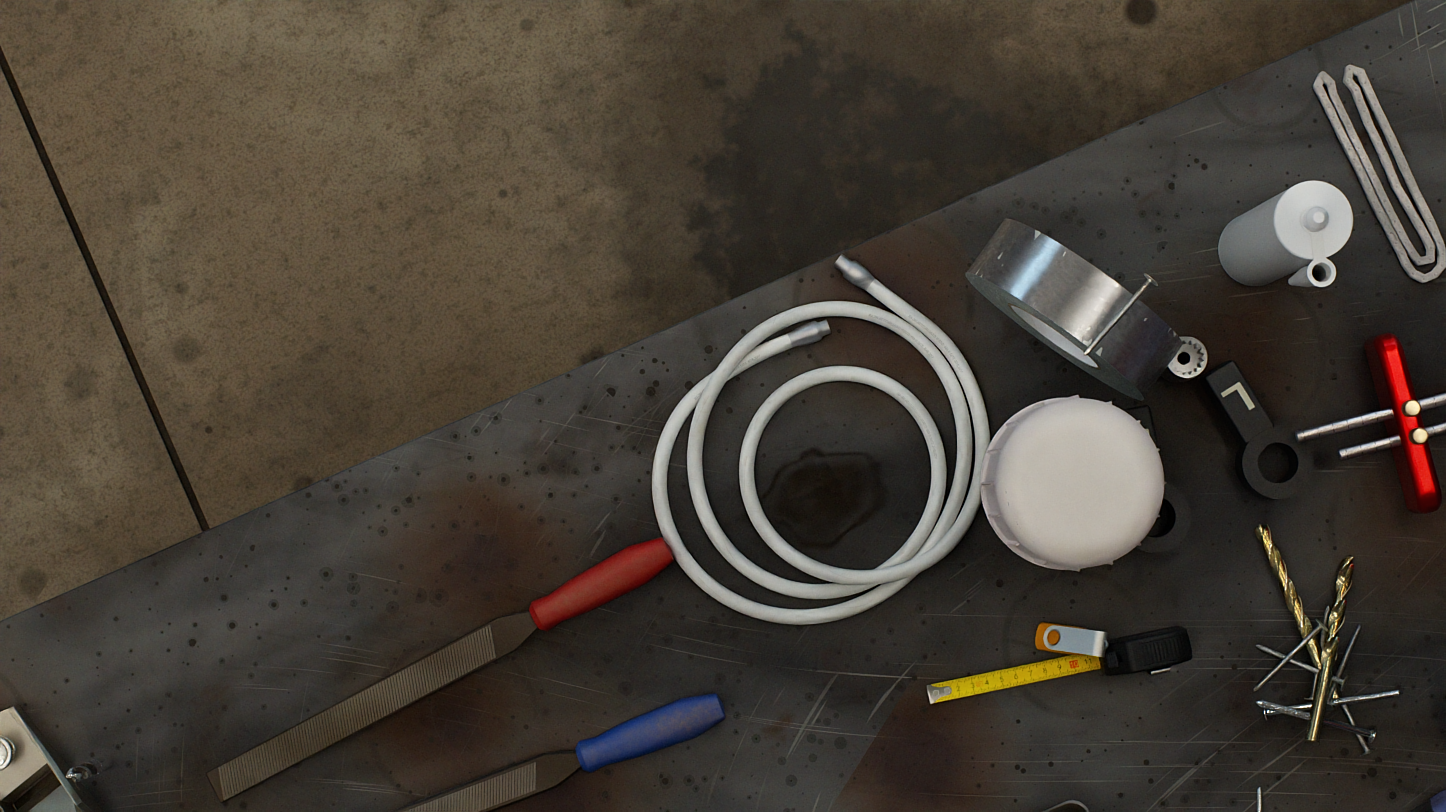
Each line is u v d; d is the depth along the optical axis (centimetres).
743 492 205.6
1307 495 206.5
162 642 206.2
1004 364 206.8
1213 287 207.0
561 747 206.0
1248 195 207.2
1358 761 206.0
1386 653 206.2
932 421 205.9
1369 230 207.1
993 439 189.3
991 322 206.9
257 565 206.3
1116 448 180.5
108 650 206.2
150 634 206.2
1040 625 205.6
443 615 206.2
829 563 206.4
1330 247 185.7
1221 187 207.2
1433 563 206.4
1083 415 180.8
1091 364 201.1
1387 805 205.9
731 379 206.8
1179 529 203.4
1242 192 207.2
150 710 206.0
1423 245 207.1
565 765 204.5
